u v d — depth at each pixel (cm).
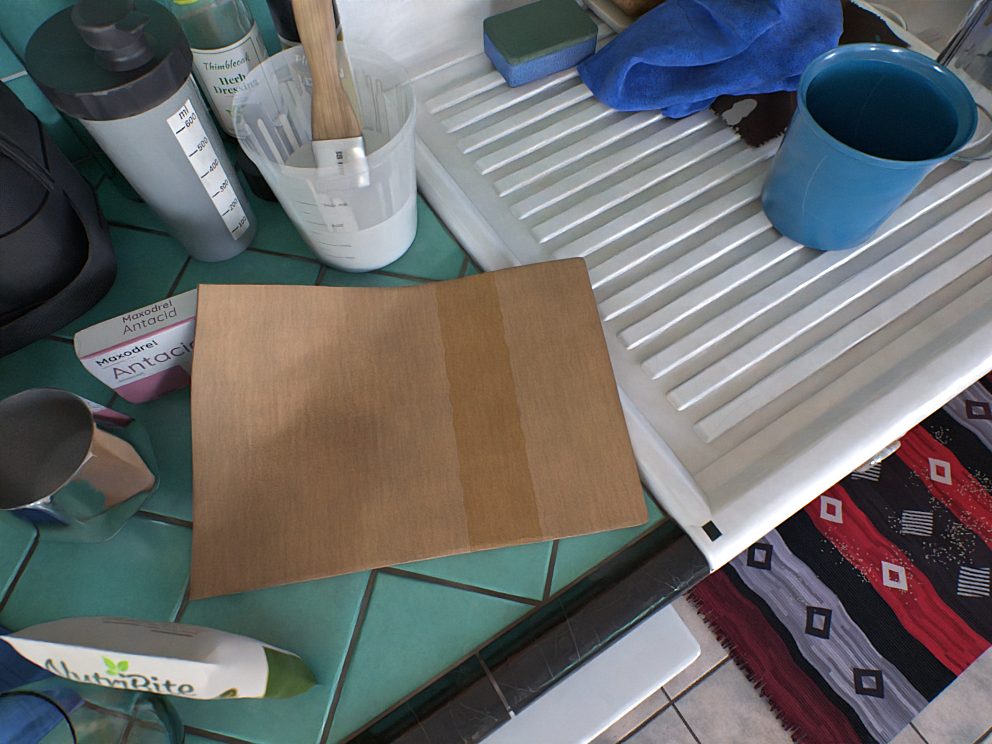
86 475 35.6
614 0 64.1
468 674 38.2
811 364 47.8
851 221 48.8
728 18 55.0
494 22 60.6
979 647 122.5
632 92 58.3
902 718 117.2
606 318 49.8
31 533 37.3
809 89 48.2
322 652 39.1
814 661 121.8
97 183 56.2
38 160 41.8
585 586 40.5
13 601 40.5
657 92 57.5
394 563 41.0
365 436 44.9
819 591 127.5
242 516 42.5
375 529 42.0
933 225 53.7
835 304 50.1
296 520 42.3
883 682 120.1
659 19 58.1
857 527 133.1
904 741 116.3
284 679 32.2
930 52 64.5
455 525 42.1
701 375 47.4
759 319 50.0
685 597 127.5
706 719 118.0
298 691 34.9
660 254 52.8
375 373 47.1
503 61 59.9
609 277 51.5
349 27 57.7
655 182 56.1
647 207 54.6
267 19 56.3
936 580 128.3
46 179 41.4
